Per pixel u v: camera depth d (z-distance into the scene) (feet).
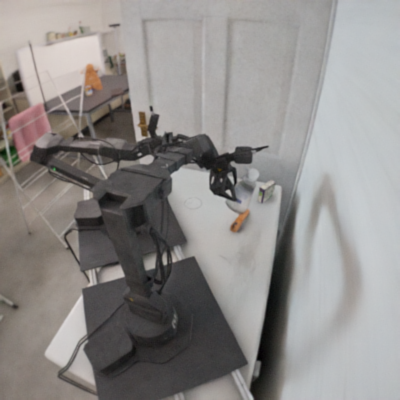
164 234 2.931
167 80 3.695
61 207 7.543
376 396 0.593
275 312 3.274
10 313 4.693
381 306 0.772
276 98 3.372
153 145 2.425
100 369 1.611
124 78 10.296
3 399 3.264
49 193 8.098
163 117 4.149
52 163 2.448
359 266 1.064
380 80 1.090
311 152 3.131
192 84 3.625
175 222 3.083
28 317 4.687
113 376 1.698
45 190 8.232
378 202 0.998
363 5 1.338
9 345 4.125
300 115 3.397
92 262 2.591
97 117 12.283
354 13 1.565
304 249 2.446
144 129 4.387
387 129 0.987
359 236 1.146
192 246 2.911
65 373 3.894
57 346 1.932
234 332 2.130
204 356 1.886
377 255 0.910
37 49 7.210
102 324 2.040
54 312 4.862
